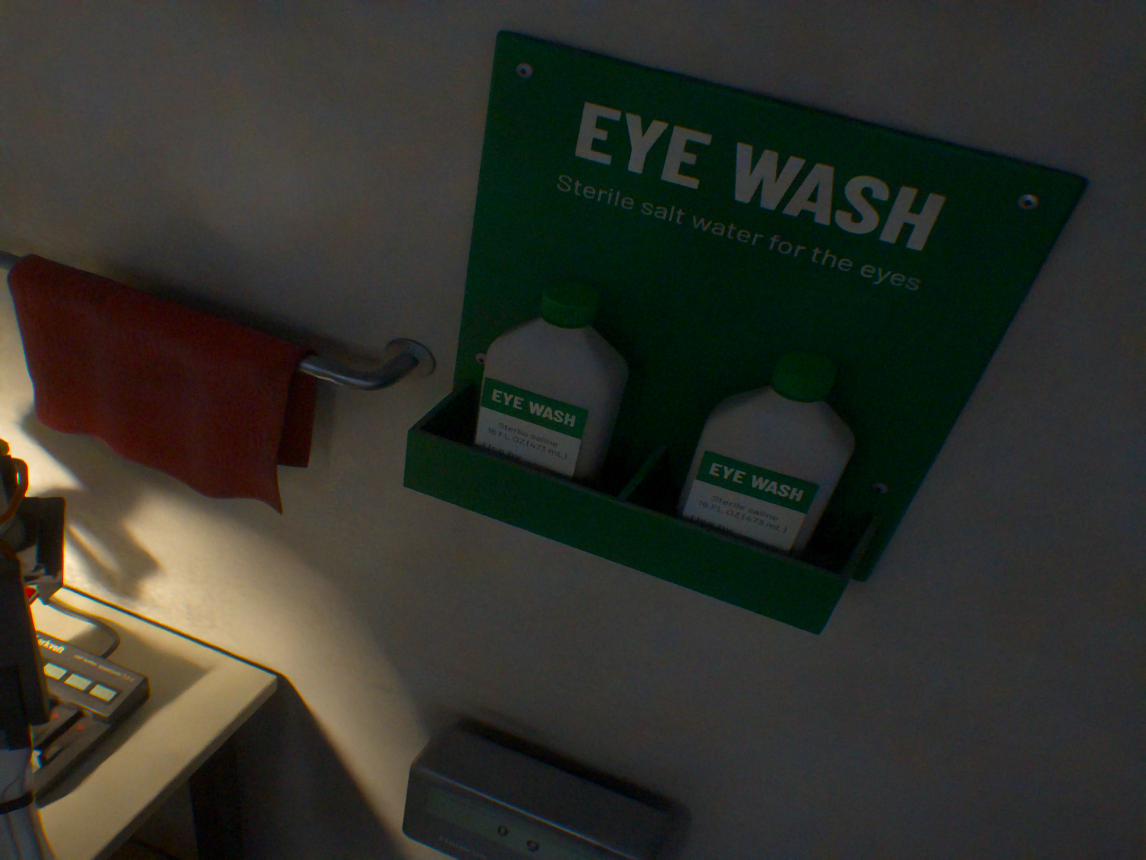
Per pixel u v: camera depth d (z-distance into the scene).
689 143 0.667
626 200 0.707
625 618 0.971
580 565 0.951
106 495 1.167
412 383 0.893
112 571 1.260
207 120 0.807
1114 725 0.834
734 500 0.747
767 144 0.649
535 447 0.787
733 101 0.641
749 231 0.688
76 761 1.121
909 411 0.724
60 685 1.165
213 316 0.870
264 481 0.948
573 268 0.755
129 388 0.931
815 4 0.599
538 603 1.004
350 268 0.842
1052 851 0.947
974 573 0.796
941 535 0.786
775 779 1.031
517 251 0.764
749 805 1.072
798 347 0.726
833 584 0.738
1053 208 0.610
